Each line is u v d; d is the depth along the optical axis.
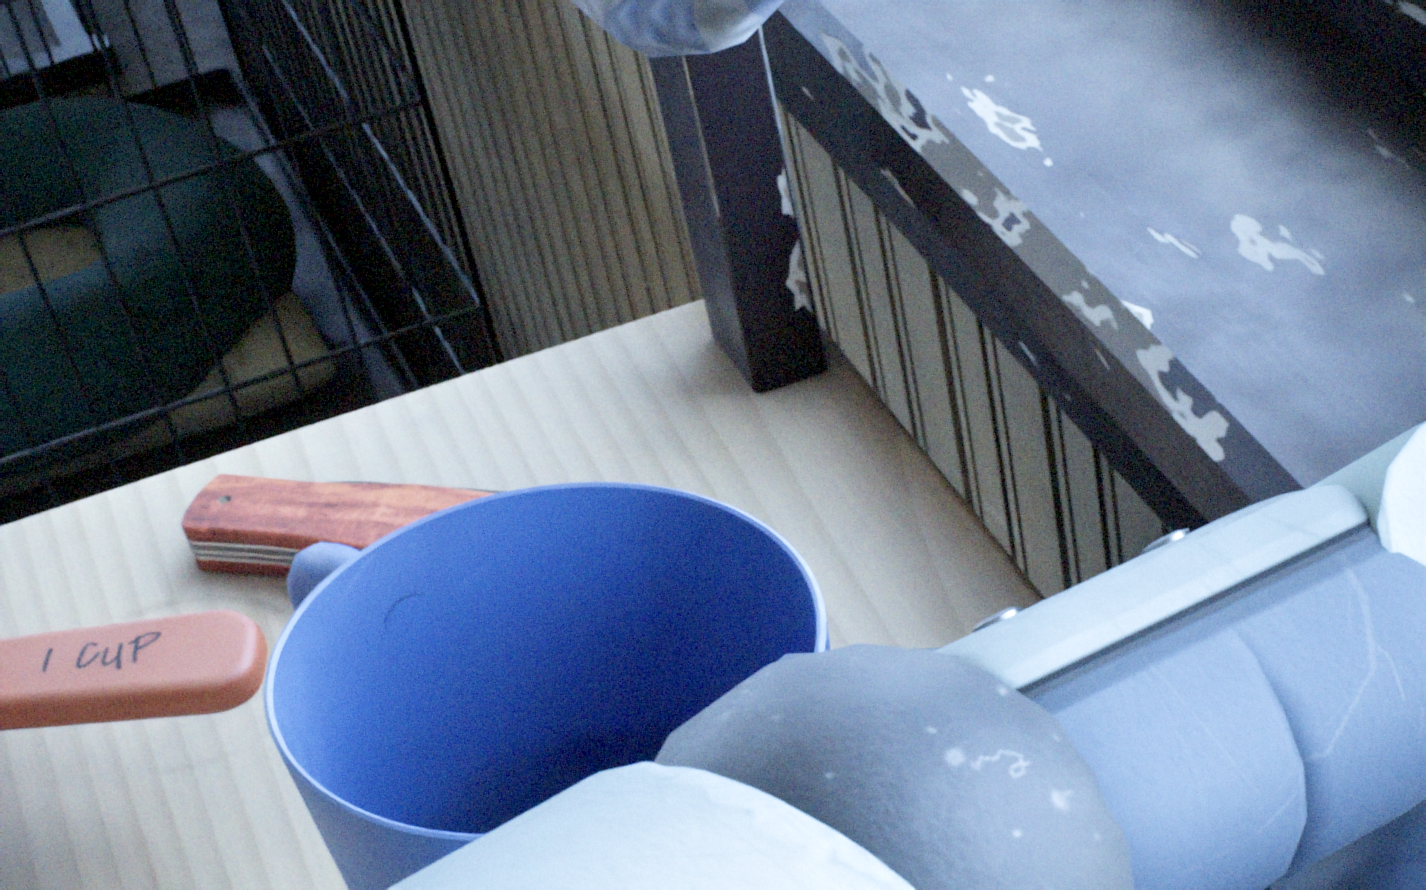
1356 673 0.111
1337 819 0.112
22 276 2.253
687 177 0.794
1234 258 0.676
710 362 0.839
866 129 0.782
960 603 0.741
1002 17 0.779
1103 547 0.942
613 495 0.568
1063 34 0.767
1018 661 0.109
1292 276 0.667
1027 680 0.108
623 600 0.586
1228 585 0.112
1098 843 0.104
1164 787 0.107
